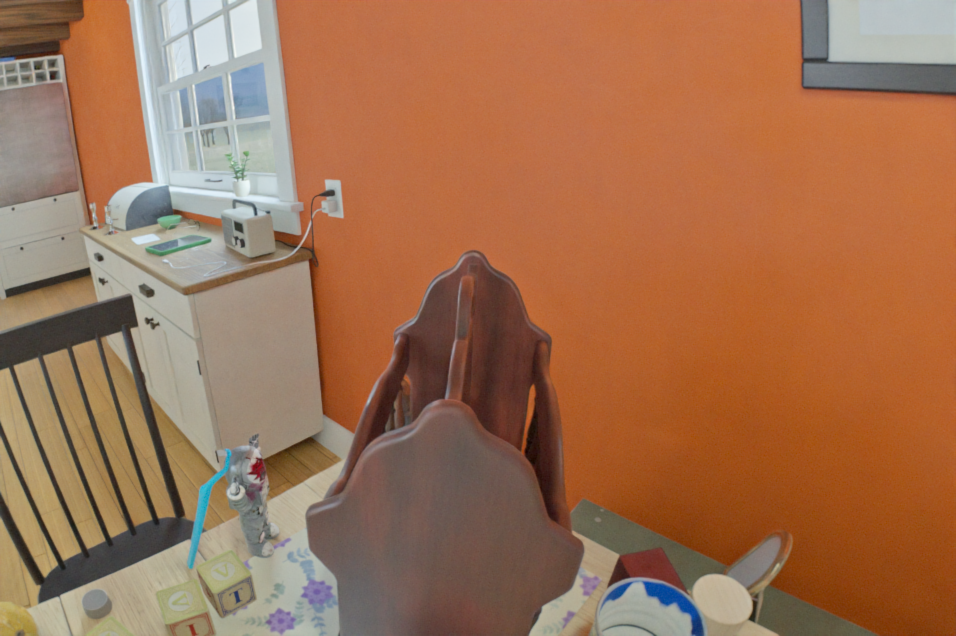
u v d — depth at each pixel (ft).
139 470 3.169
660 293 2.475
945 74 1.006
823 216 1.626
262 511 1.715
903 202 1.292
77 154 14.984
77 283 15.017
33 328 2.816
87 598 1.509
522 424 1.686
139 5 8.018
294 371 5.641
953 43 0.963
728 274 2.107
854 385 1.578
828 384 1.695
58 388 8.432
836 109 1.467
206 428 5.353
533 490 0.758
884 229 1.385
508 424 1.709
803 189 1.687
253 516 1.675
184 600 1.397
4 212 13.680
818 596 1.708
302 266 5.426
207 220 7.615
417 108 3.732
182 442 6.608
